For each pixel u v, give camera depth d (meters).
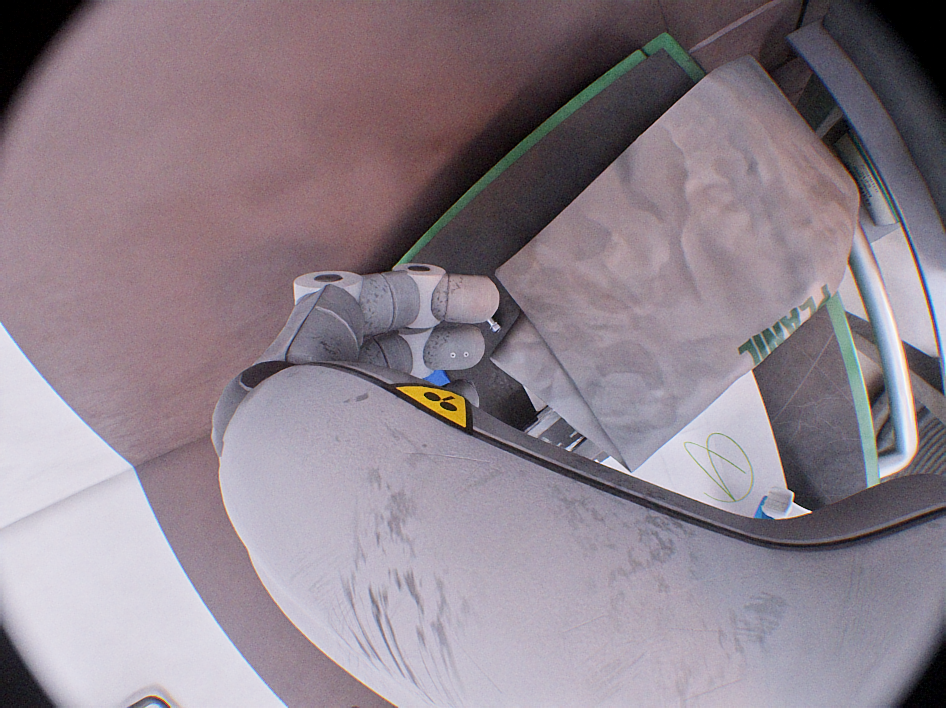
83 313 0.178
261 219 0.245
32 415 0.199
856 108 0.161
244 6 0.085
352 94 0.178
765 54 0.252
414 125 0.237
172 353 0.335
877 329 0.160
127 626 0.436
